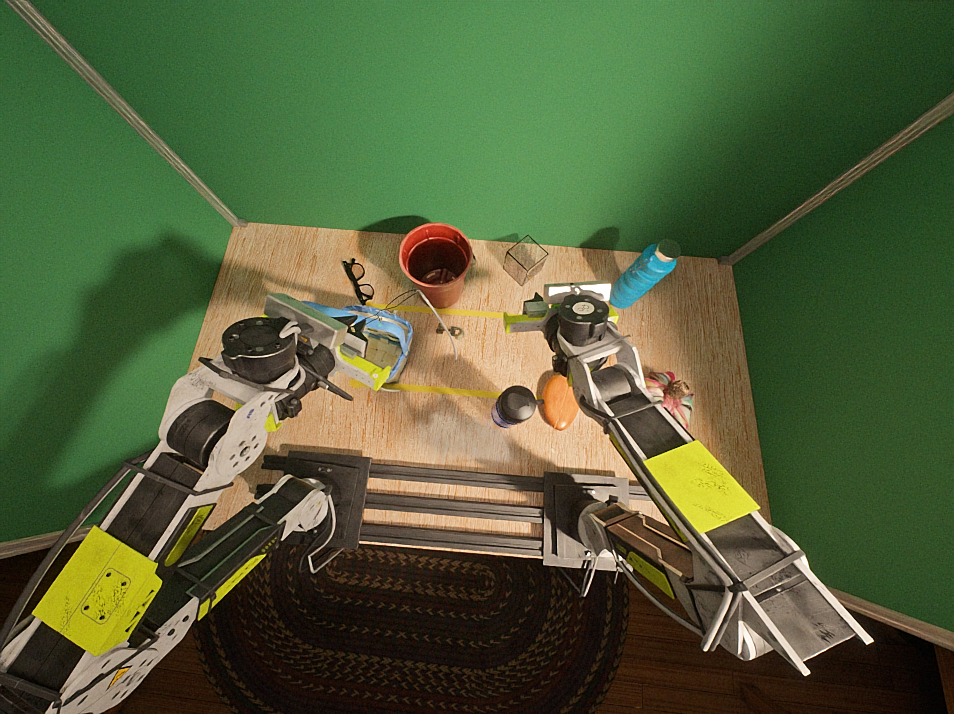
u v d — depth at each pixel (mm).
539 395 789
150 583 274
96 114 564
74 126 535
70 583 266
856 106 505
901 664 1317
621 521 510
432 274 872
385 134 617
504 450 754
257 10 450
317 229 905
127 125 615
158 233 692
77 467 579
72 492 574
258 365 303
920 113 506
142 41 497
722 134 565
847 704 1280
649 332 836
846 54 444
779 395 726
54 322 530
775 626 241
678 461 326
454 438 760
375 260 881
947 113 487
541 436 763
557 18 433
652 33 440
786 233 740
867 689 1294
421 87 531
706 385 801
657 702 1275
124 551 273
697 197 701
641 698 1278
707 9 412
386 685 1272
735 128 553
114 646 267
